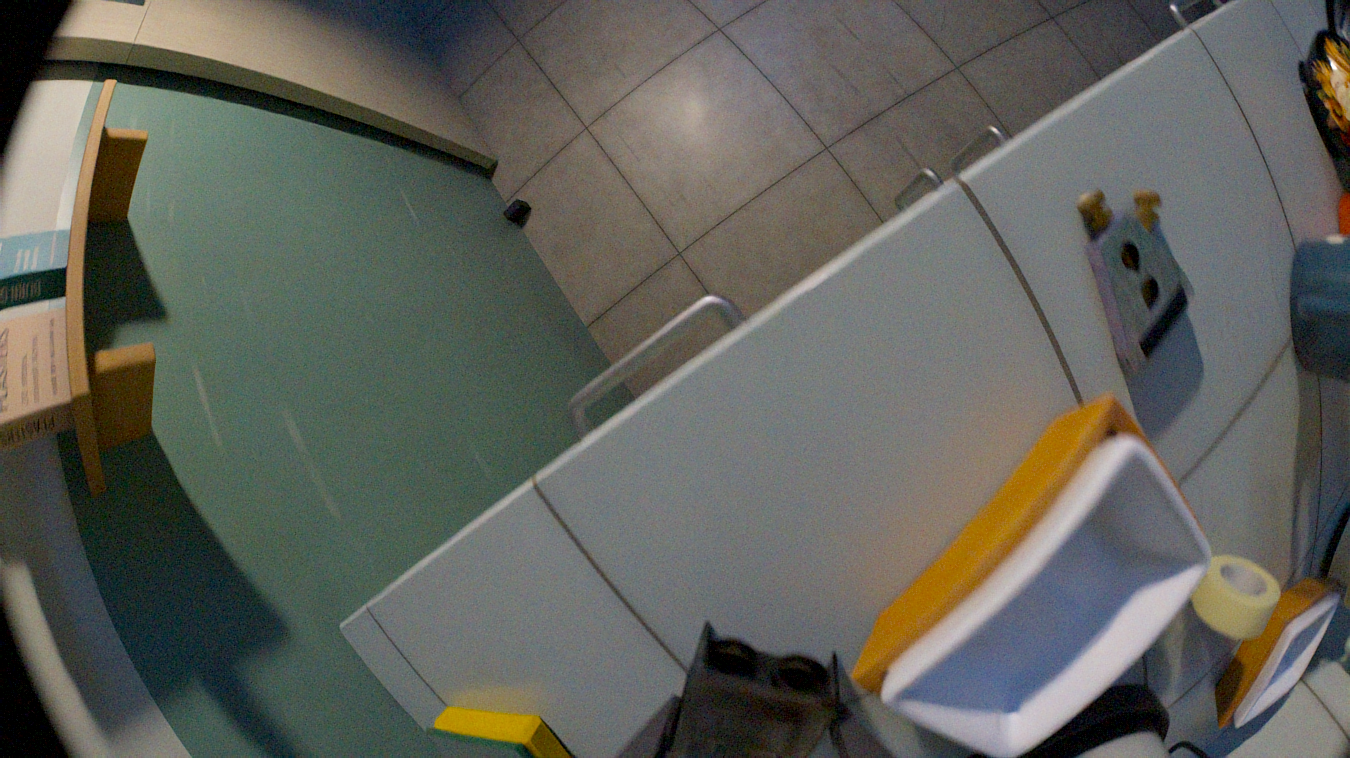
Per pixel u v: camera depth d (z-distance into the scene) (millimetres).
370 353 434
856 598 160
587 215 986
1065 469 104
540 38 926
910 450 147
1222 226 103
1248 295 104
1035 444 135
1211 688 128
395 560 333
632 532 171
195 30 186
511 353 704
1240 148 90
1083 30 666
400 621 216
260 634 180
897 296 140
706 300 252
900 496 150
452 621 204
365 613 225
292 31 407
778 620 167
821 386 149
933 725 112
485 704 215
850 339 145
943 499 148
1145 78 101
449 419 502
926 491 148
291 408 306
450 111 886
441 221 714
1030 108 757
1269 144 81
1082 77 703
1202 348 115
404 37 847
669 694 185
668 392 159
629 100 922
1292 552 104
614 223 978
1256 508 113
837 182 880
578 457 170
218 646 142
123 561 96
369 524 329
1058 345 131
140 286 167
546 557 182
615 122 937
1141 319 113
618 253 988
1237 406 113
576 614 185
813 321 146
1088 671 106
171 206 210
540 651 194
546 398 723
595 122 944
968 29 747
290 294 353
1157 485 87
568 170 975
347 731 193
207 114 262
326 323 389
